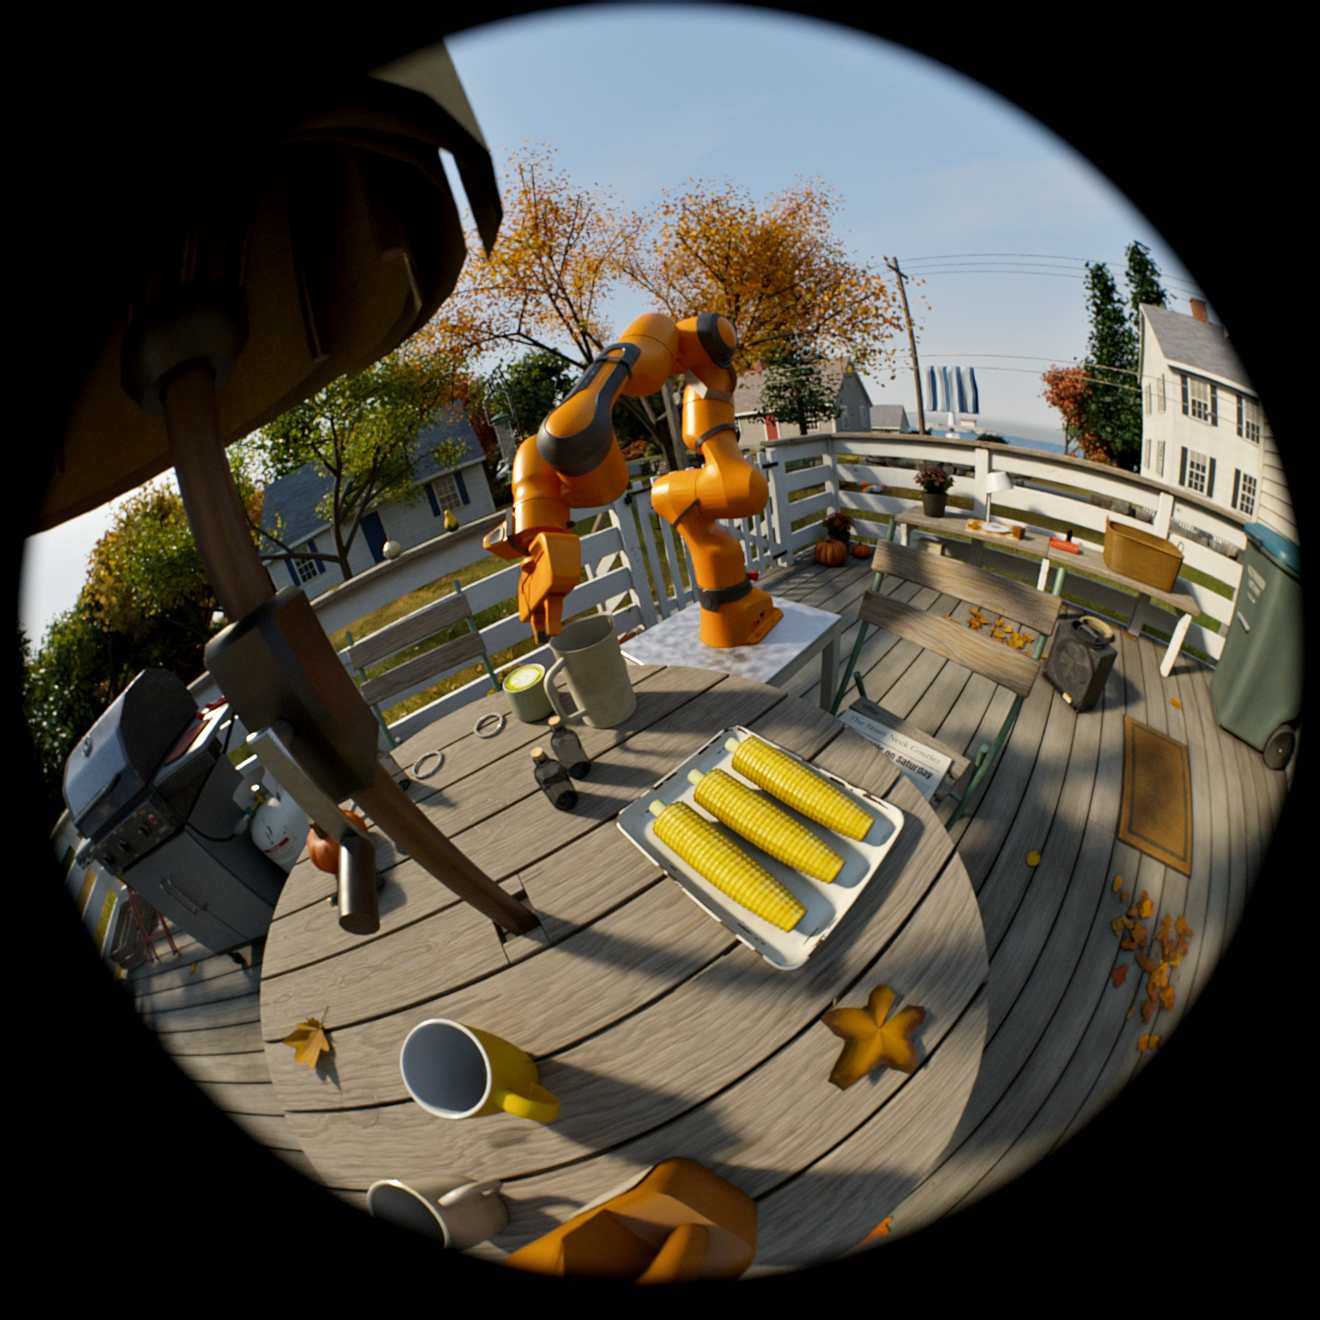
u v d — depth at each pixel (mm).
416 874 391
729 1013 225
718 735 509
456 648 1053
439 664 1033
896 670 1570
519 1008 242
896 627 743
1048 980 350
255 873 660
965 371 1422
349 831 151
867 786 400
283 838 749
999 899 624
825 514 5578
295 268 107
